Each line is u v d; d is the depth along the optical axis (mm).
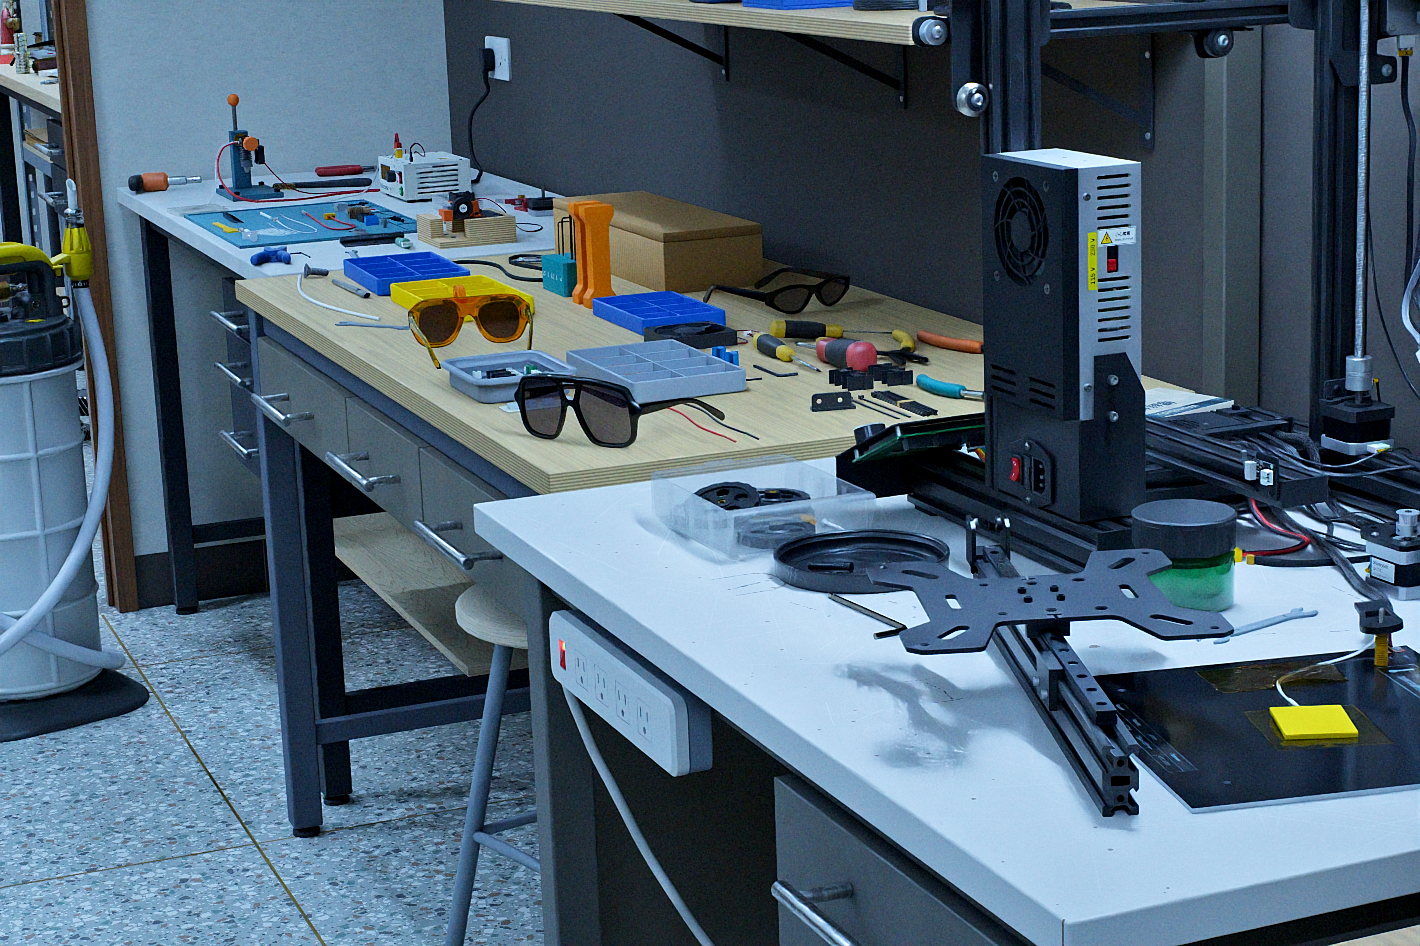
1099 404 1801
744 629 1748
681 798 2334
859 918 1560
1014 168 1815
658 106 3711
